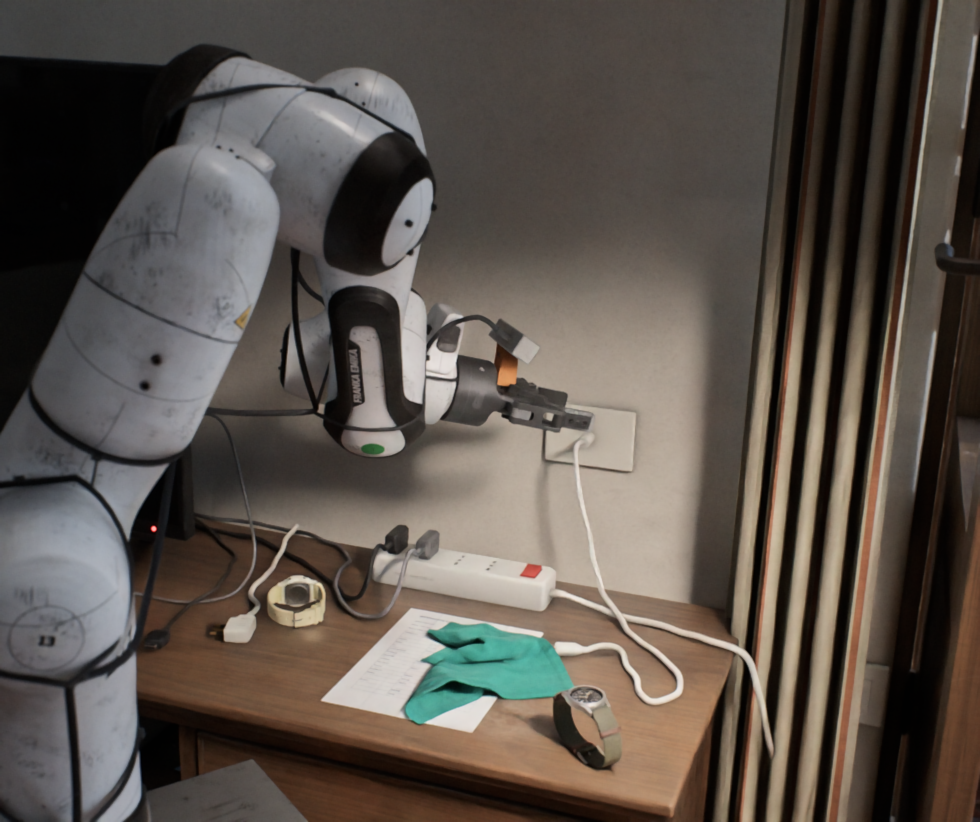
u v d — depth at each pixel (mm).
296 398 1788
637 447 1647
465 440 1722
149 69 1428
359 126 895
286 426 1805
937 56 1338
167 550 1705
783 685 1532
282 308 1756
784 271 1439
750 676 1533
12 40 1778
